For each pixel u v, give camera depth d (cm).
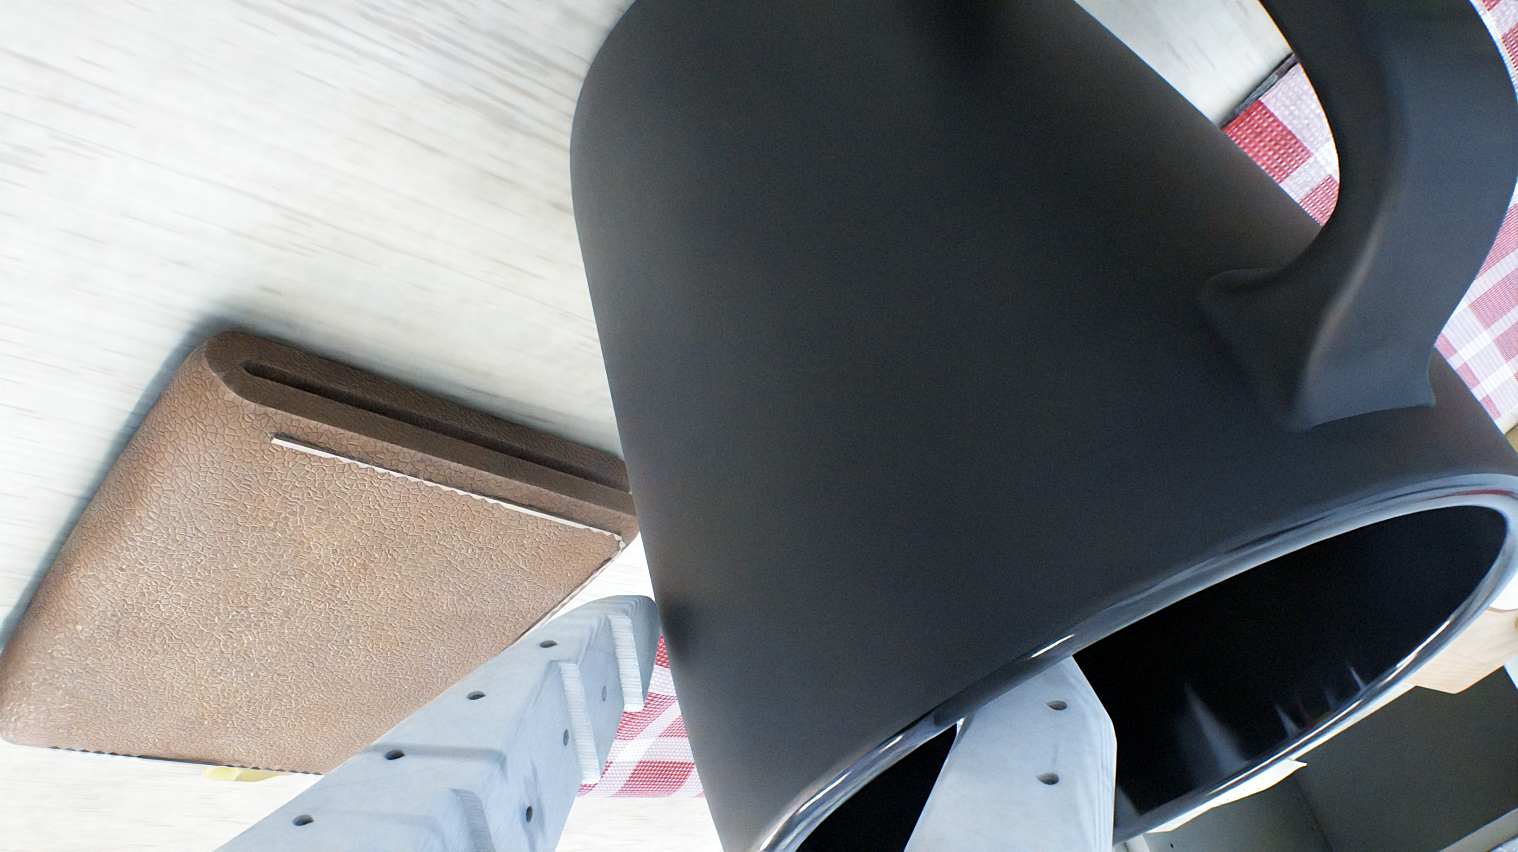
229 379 15.9
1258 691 15.3
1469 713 122.5
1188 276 9.2
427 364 19.0
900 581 8.9
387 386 18.6
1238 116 19.6
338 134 14.7
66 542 18.3
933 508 8.9
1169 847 97.0
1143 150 10.3
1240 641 15.6
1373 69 7.0
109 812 28.1
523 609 23.1
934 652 8.6
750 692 10.1
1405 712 127.7
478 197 16.4
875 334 9.8
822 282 10.4
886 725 8.8
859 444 9.5
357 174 15.3
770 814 9.9
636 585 27.3
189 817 29.8
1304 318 8.1
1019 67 11.1
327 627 21.2
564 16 14.4
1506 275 27.5
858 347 9.9
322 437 17.1
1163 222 9.6
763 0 12.6
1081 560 8.2
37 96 12.4
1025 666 8.3
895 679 8.8
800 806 9.5
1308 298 8.0
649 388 12.2
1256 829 115.4
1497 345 30.9
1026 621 8.3
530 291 18.4
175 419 16.1
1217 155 10.8
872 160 10.7
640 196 12.9
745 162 11.6
